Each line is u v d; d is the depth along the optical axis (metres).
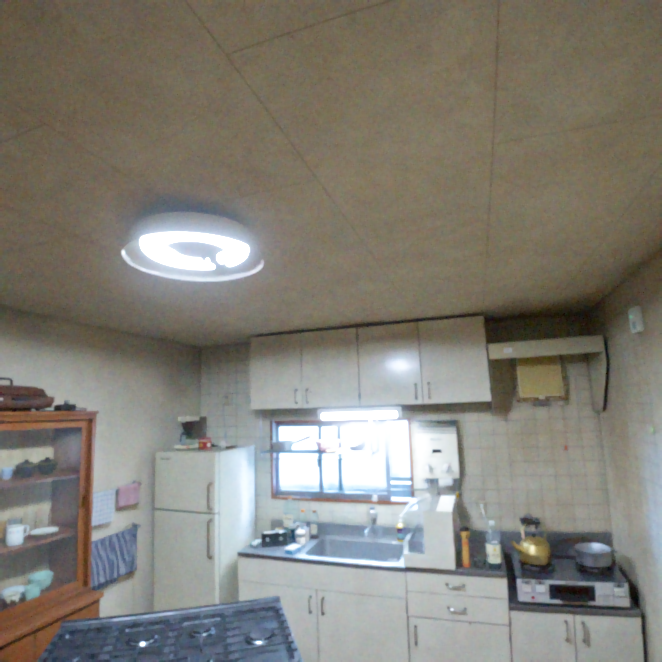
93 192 1.138
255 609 1.888
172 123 0.876
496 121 0.903
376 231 1.485
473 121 0.903
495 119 0.897
